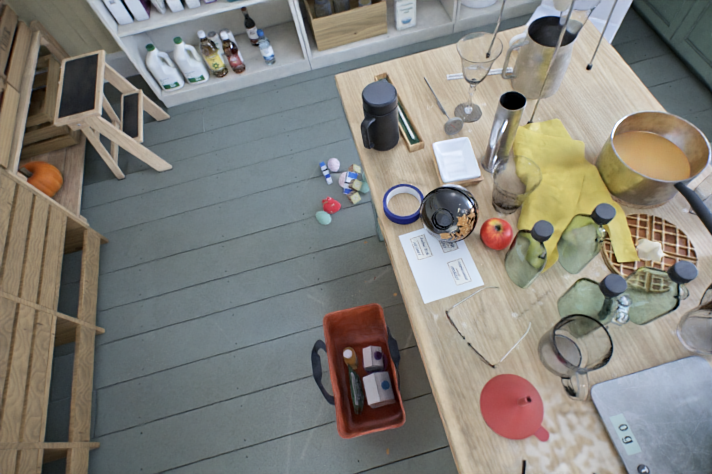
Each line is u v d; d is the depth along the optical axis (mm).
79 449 1513
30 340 1434
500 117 823
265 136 2276
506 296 836
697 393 711
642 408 708
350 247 1918
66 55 2322
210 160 2233
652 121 901
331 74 2453
